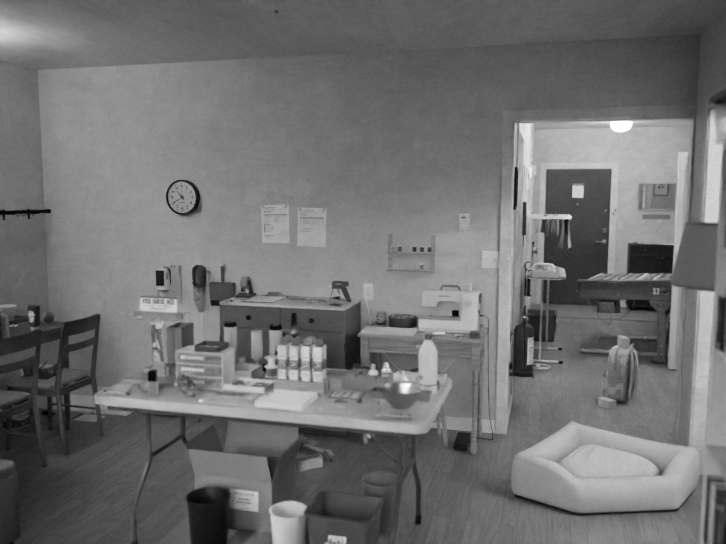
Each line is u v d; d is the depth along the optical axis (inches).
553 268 257.02
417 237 190.62
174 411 119.15
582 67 175.02
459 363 191.21
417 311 192.79
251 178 201.63
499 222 184.40
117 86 209.91
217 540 123.81
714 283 96.09
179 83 204.46
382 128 190.01
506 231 183.63
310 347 123.75
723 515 87.58
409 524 137.60
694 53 168.07
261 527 133.38
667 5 141.76
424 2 139.93
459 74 183.12
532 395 226.58
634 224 399.95
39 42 177.45
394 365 194.85
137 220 212.90
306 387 123.38
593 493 140.77
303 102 195.12
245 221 203.53
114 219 214.98
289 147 197.59
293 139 197.03
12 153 207.47
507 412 191.78
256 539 130.51
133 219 213.23
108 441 183.54
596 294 283.00
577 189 406.11
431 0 138.48
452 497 149.94
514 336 203.61
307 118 195.30
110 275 217.45
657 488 142.11
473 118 183.36
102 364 221.66
